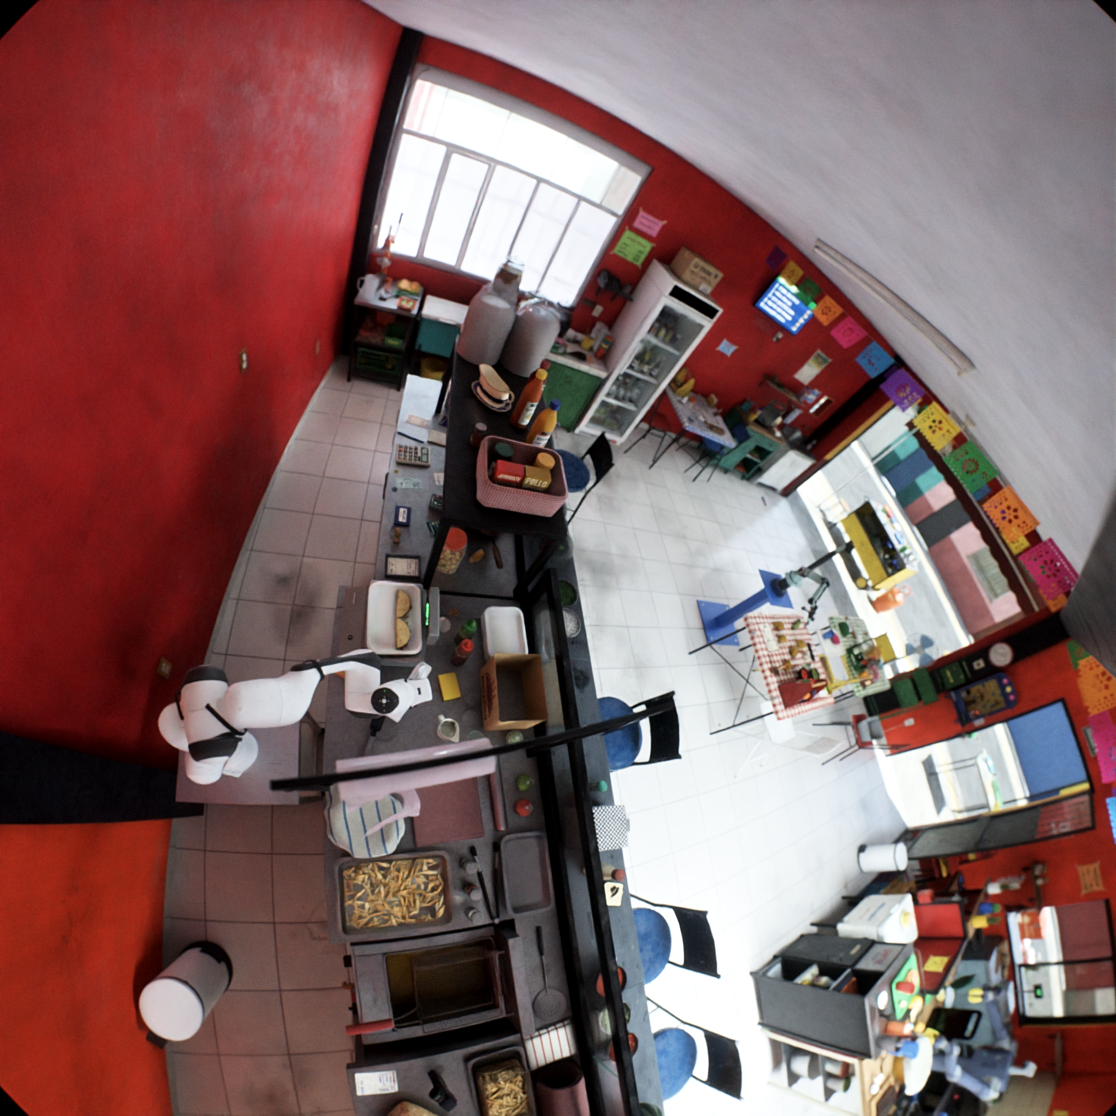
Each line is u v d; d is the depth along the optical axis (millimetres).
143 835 977
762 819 2749
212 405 1338
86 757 642
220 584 1780
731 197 2576
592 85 1295
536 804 1298
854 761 3612
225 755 634
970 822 2765
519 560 1888
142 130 415
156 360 883
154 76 341
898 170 411
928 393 3801
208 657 1690
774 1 209
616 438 4255
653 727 1846
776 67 361
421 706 1307
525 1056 794
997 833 2242
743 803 2757
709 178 2440
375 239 2605
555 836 1220
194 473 1325
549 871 1153
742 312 3597
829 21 192
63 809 512
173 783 1122
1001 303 492
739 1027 1735
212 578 1672
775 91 447
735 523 4782
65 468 613
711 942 1229
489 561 1743
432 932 935
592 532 3530
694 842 2422
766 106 539
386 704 915
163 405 994
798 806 2970
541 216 2714
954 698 3155
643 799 2451
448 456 1304
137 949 741
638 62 686
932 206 426
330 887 886
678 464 4867
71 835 595
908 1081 960
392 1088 605
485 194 2477
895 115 280
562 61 1044
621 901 1161
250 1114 653
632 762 1791
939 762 4556
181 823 1280
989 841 2138
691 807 2561
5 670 453
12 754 390
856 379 4440
